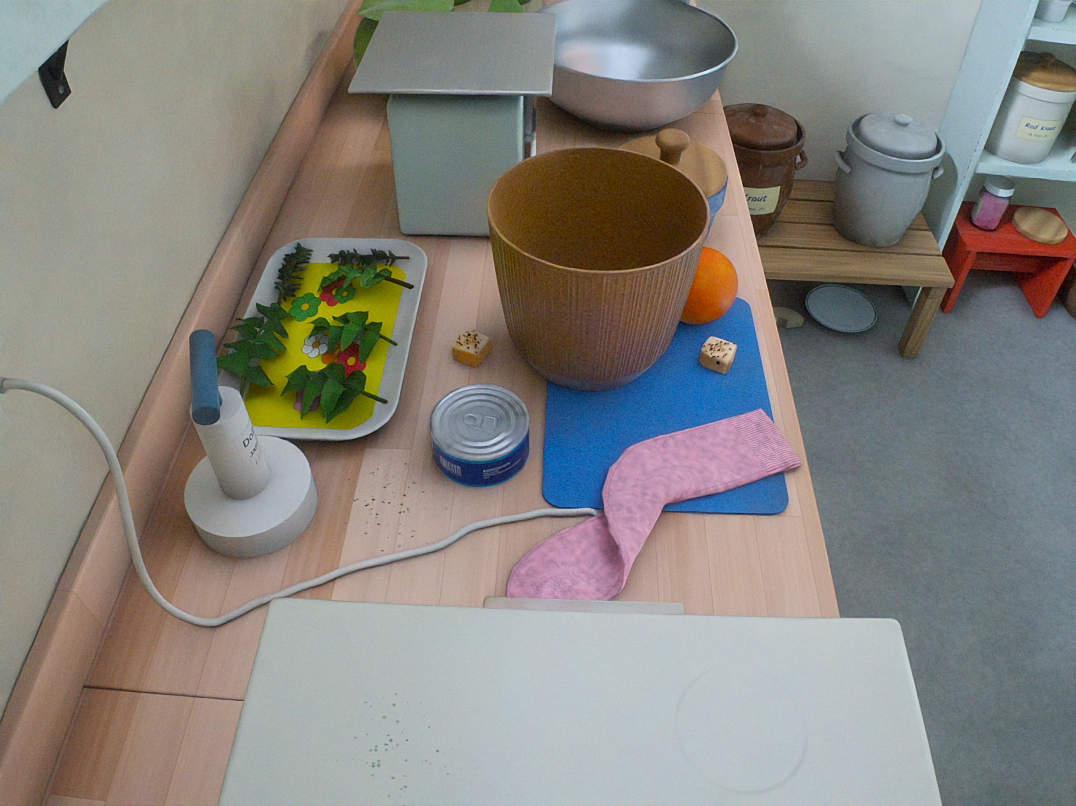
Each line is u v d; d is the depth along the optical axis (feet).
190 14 2.435
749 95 6.650
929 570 5.474
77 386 1.955
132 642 1.988
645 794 0.969
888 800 0.959
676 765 0.993
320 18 3.773
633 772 0.987
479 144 2.820
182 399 2.430
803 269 6.291
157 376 2.337
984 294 7.478
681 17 3.837
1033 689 4.878
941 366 6.815
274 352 2.592
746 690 1.059
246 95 2.942
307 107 3.495
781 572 2.151
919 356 6.893
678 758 0.999
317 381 2.482
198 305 2.548
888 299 7.395
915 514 5.788
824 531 5.690
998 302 7.405
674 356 2.682
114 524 2.049
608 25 3.946
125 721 1.851
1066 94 5.734
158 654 1.969
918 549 5.588
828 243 6.526
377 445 2.429
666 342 2.485
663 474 2.266
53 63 1.742
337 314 2.801
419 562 2.163
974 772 4.540
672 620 1.128
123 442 2.170
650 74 3.957
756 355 2.690
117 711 1.866
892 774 0.981
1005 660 5.017
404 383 2.600
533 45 2.842
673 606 1.215
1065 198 7.163
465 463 2.254
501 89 2.612
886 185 6.018
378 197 3.297
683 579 2.137
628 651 1.096
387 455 2.404
